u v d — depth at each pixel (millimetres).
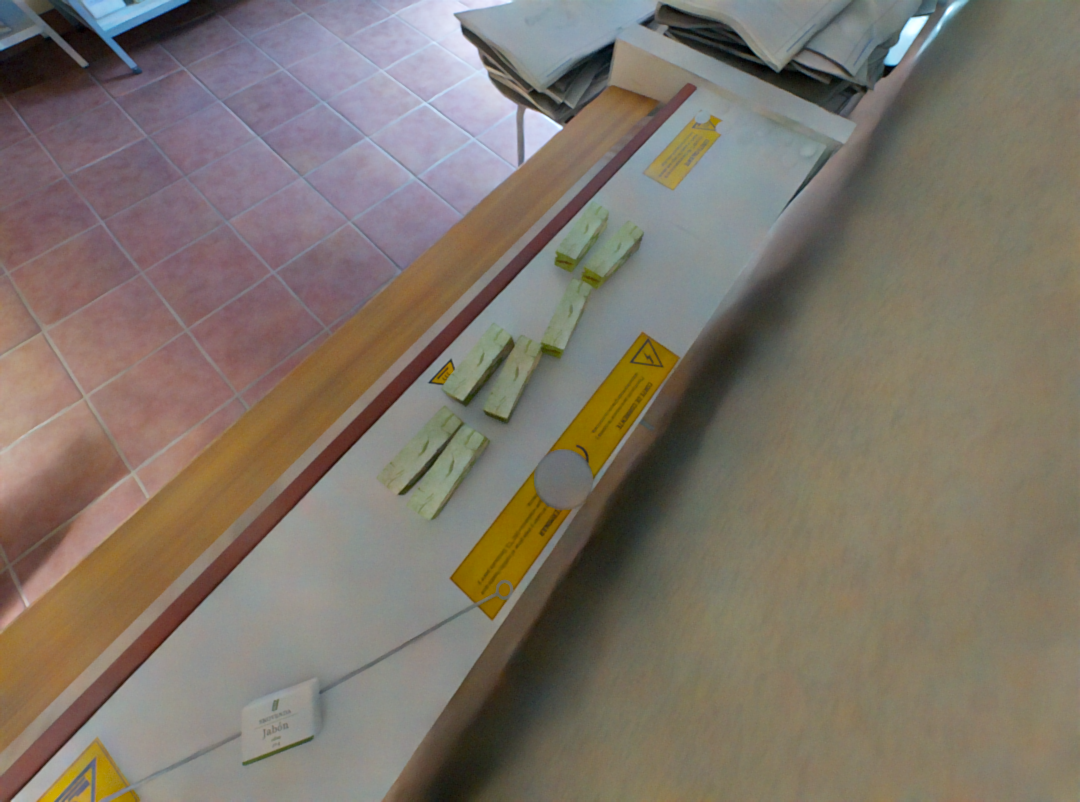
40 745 246
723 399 471
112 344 1363
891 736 109
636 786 181
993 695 96
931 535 136
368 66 1999
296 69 1975
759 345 487
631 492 575
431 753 611
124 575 323
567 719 285
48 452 1216
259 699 252
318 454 355
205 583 283
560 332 339
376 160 1741
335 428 367
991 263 202
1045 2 387
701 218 429
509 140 1814
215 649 267
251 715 244
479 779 361
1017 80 324
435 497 284
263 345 1376
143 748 246
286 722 243
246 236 1560
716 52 621
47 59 1954
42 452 1215
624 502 573
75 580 324
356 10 2190
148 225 1569
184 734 249
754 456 297
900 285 271
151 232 1555
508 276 394
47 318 1395
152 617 304
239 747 247
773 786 128
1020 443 130
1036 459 122
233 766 244
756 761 138
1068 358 134
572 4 778
